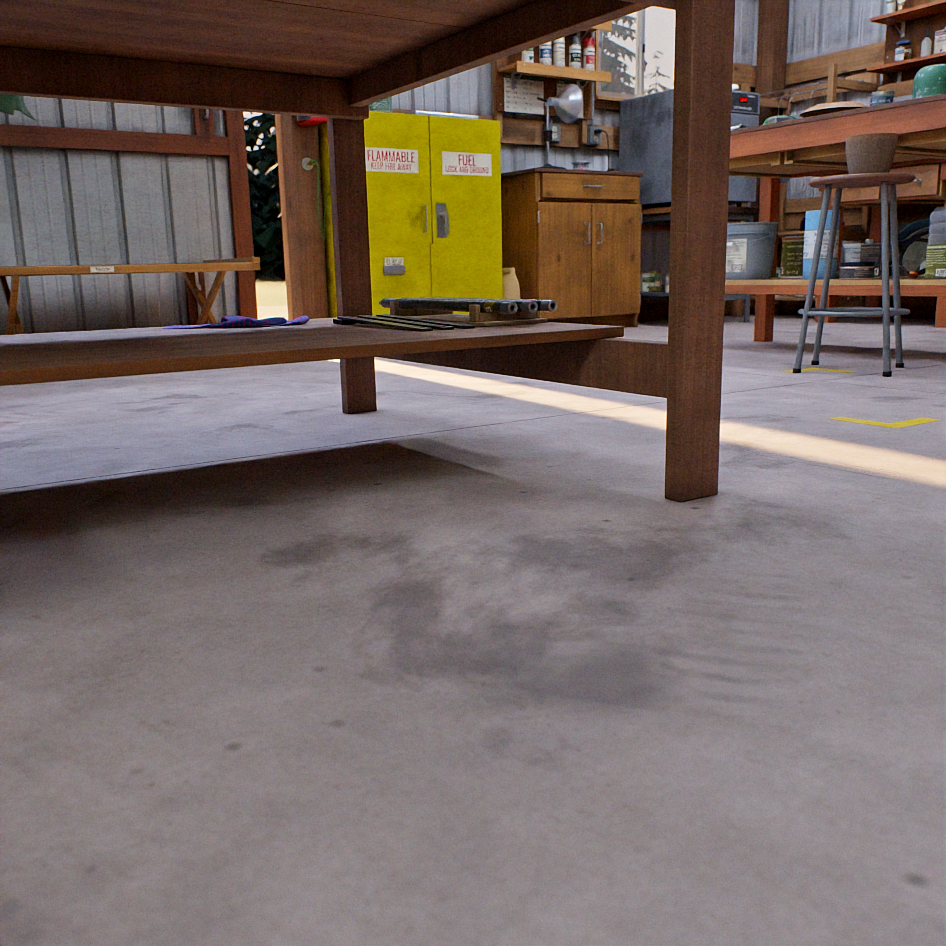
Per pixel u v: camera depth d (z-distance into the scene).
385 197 4.518
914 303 5.795
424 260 4.693
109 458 1.961
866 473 1.661
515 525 1.381
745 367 3.365
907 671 0.863
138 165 4.418
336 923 0.547
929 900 0.555
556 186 5.118
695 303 1.431
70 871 0.601
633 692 0.834
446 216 4.653
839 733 0.753
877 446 1.897
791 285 3.682
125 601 1.097
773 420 2.235
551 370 1.762
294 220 4.659
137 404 2.774
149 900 0.571
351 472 1.770
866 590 1.076
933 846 0.606
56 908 0.566
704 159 1.391
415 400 2.719
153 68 2.046
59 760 0.740
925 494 1.505
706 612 1.020
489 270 4.916
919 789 0.671
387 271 4.583
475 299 1.885
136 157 4.408
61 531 1.406
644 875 0.584
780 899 0.559
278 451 1.994
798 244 4.092
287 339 1.533
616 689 0.840
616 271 5.454
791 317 6.240
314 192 4.651
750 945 0.522
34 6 1.619
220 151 4.579
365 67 2.169
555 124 5.482
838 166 3.776
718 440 1.512
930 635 0.944
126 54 1.986
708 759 0.718
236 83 2.148
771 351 3.935
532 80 5.345
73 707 0.830
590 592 1.091
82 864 0.608
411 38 1.907
